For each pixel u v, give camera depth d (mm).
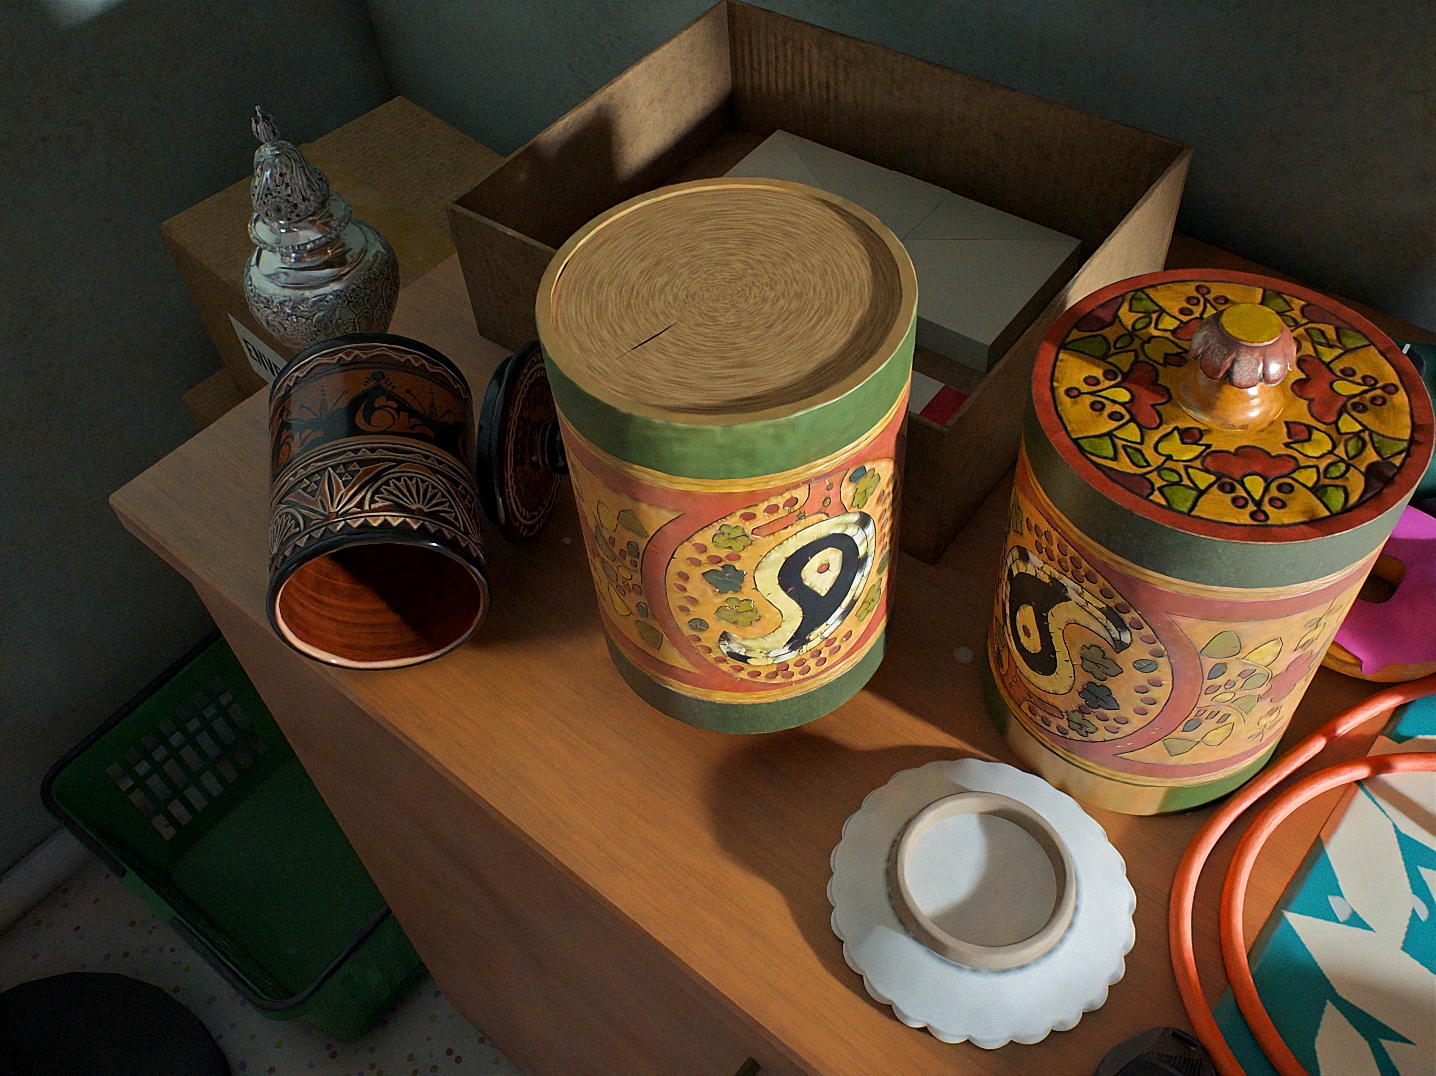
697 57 870
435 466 626
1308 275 823
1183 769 550
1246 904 554
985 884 550
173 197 1276
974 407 619
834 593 521
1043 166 799
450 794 640
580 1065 1018
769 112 912
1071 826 568
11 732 1433
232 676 1556
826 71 856
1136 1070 501
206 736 1661
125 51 1170
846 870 566
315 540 587
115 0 1142
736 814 596
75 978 1476
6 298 1193
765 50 876
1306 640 487
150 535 734
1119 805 580
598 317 473
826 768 608
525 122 1288
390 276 707
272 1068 1431
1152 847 573
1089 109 852
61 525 1356
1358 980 530
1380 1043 514
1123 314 503
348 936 1519
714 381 448
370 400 636
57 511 1344
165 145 1244
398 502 599
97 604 1441
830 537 492
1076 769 572
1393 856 563
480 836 716
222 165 1302
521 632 670
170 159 1254
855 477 476
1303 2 719
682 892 574
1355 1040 516
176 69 1216
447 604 669
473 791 613
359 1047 1440
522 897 747
